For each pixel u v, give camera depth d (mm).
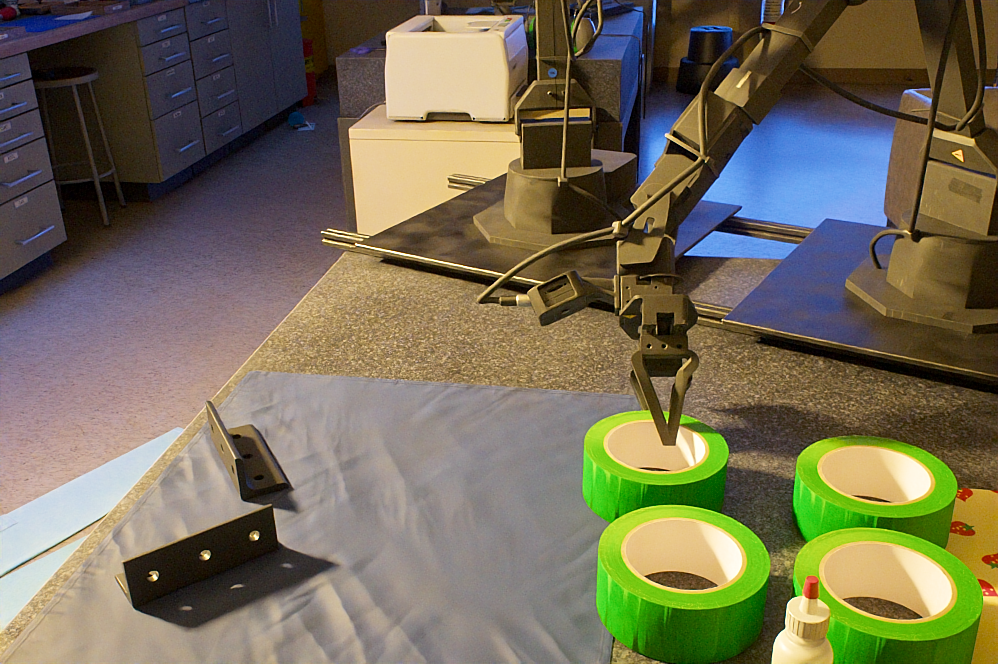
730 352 1054
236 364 3238
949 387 973
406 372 1034
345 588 725
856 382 987
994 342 998
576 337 1098
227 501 830
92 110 4703
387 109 2935
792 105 6346
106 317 3611
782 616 687
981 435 892
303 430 931
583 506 809
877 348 994
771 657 652
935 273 1056
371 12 7317
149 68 4610
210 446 910
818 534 747
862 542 685
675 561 729
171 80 4811
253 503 826
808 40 874
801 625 565
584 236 873
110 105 4675
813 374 1005
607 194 1400
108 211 4747
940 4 938
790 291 1129
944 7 936
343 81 3299
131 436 2842
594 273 1195
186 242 4319
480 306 1182
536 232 1306
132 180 4818
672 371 890
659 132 5817
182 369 3217
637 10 3929
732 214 1383
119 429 2880
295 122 6140
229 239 4338
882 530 696
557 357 1055
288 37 6169
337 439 915
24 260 3810
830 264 1200
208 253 4187
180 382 3135
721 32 6577
